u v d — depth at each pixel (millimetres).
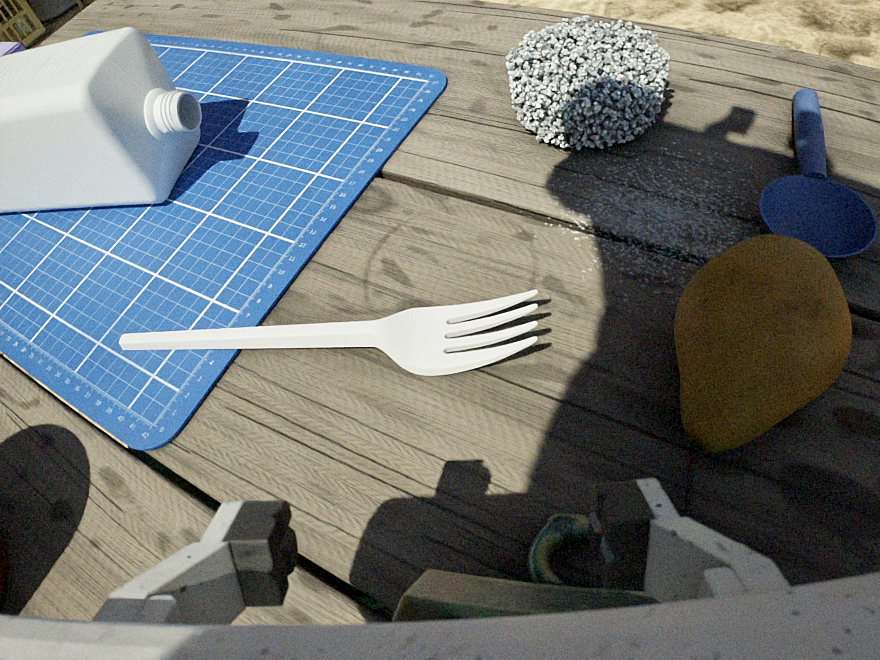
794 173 291
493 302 266
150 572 104
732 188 292
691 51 361
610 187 307
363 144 357
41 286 343
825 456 213
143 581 102
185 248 335
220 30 492
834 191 266
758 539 202
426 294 289
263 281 309
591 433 236
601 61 316
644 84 302
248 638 80
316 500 241
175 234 344
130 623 83
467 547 220
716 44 361
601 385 247
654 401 239
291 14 481
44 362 307
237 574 117
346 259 311
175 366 289
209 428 269
